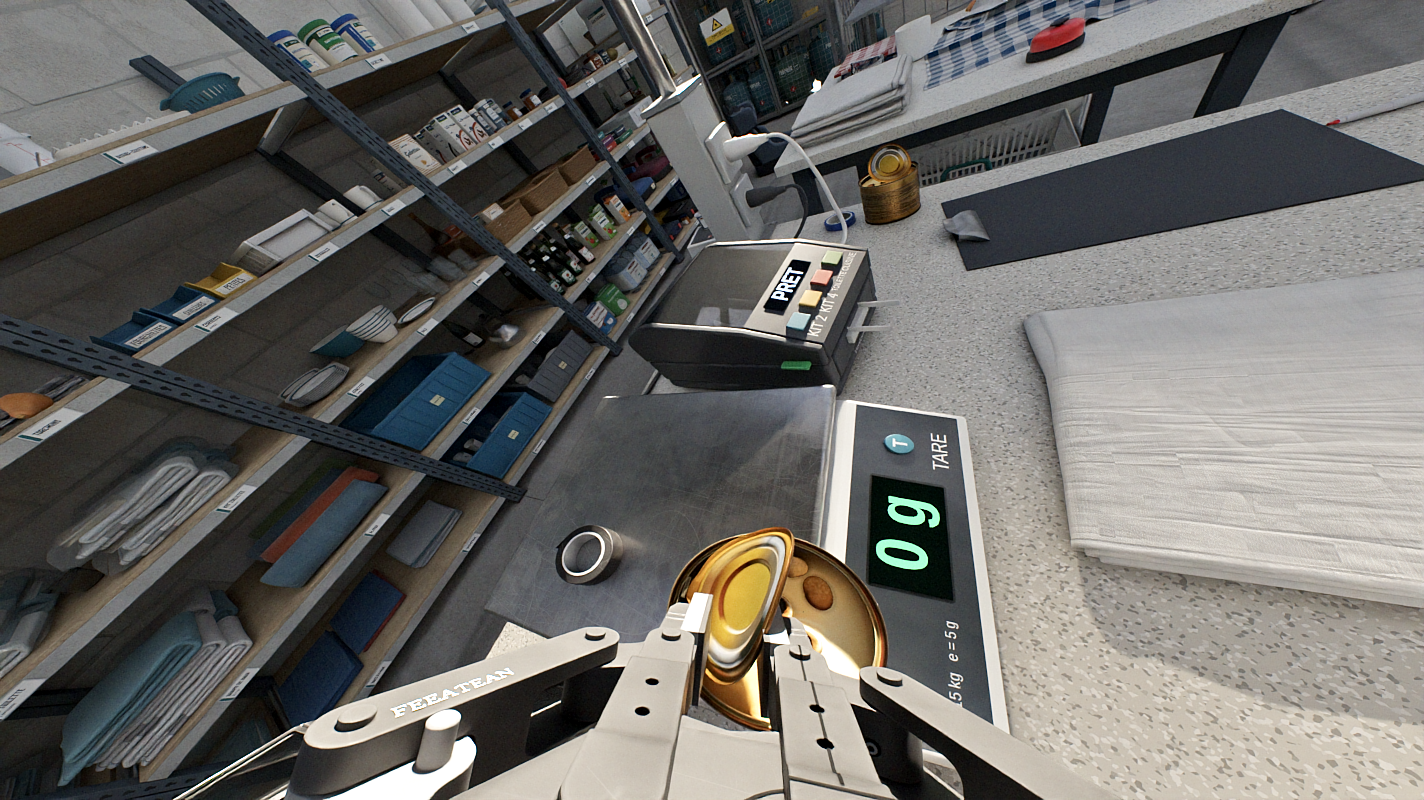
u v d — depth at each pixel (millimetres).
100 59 1276
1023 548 278
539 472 1950
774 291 402
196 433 1452
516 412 1889
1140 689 215
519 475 1860
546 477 1898
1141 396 290
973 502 280
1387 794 169
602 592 298
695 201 691
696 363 471
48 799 897
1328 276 309
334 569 1305
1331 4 1741
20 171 1052
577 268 2194
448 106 2152
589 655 88
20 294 1174
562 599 310
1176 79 1858
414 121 2019
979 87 817
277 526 1445
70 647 914
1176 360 298
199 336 1062
